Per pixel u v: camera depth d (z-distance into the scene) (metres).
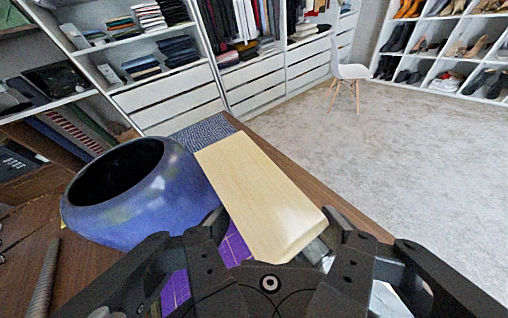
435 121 1.613
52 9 1.118
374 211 1.109
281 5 1.695
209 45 1.501
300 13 1.975
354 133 1.696
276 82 2.190
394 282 0.072
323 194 0.301
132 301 0.061
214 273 0.054
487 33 1.660
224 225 0.119
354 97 2.202
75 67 1.333
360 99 2.141
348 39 2.519
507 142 1.305
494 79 1.769
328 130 1.805
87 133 1.751
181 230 0.182
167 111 1.621
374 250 0.070
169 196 0.157
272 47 1.975
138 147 0.226
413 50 1.937
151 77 1.394
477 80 1.866
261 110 2.317
